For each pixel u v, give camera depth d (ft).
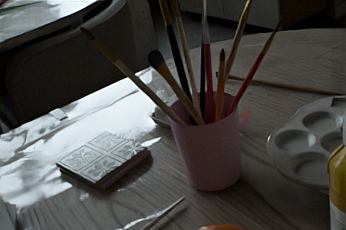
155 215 1.791
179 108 1.885
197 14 11.315
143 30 8.208
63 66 4.237
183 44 1.625
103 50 1.680
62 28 6.449
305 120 1.946
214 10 10.425
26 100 4.159
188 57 1.650
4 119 5.122
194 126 1.686
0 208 1.914
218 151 1.749
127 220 1.796
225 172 1.809
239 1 9.689
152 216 1.790
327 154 1.714
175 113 1.783
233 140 1.770
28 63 4.052
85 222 1.828
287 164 1.707
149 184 1.962
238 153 1.832
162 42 10.432
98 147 2.190
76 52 4.266
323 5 9.723
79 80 4.377
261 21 9.445
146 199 1.882
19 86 4.077
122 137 2.229
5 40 4.060
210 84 1.756
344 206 1.187
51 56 4.145
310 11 9.533
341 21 9.656
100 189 1.984
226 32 10.259
